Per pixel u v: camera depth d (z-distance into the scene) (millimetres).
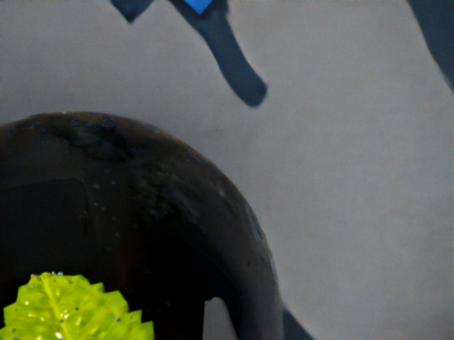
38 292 124
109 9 198
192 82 209
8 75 204
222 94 211
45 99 208
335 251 239
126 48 203
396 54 209
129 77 207
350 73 211
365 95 214
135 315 120
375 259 242
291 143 220
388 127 220
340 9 202
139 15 199
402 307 252
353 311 252
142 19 199
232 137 218
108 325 119
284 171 224
